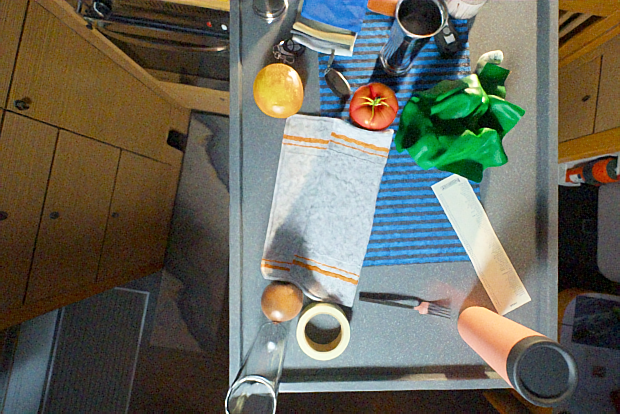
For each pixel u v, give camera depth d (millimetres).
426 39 339
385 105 366
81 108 752
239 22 418
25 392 1285
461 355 409
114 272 988
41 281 716
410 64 415
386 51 394
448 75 424
